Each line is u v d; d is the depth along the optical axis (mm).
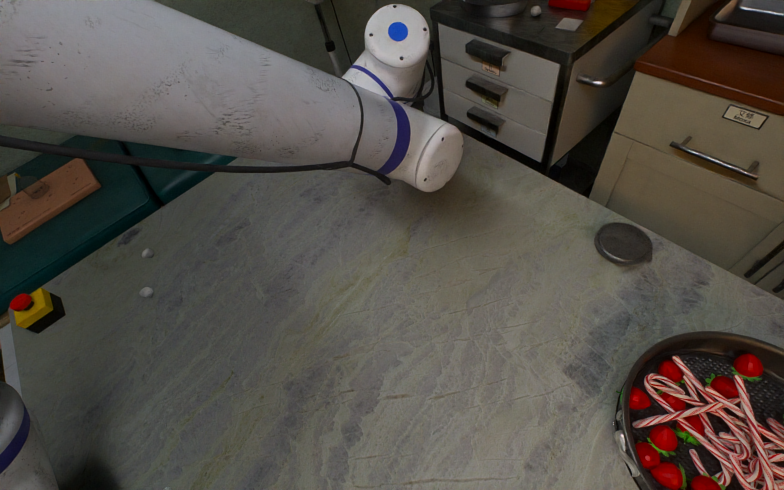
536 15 973
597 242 717
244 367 738
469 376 650
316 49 1934
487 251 785
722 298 646
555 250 757
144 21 229
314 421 655
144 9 233
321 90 341
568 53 846
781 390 551
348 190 964
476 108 1201
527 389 621
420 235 841
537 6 960
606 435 565
